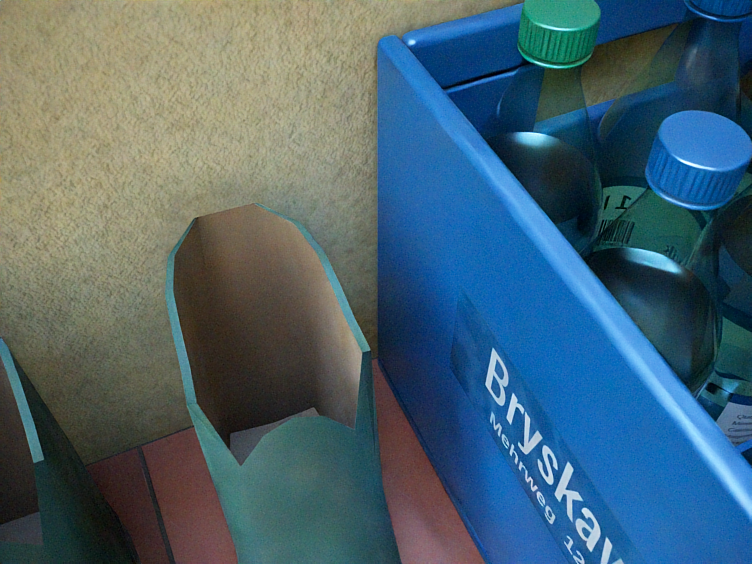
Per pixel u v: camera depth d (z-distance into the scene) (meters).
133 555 0.465
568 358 0.294
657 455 0.257
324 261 0.372
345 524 0.364
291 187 0.429
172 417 0.537
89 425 0.505
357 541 0.375
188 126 0.372
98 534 0.361
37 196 0.364
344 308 0.358
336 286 0.364
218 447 0.331
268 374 0.481
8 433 0.424
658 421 0.250
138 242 0.411
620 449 0.279
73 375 0.464
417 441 0.546
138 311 0.449
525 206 0.299
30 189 0.360
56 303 0.417
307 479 0.339
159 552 0.496
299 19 0.356
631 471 0.277
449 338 0.413
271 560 0.364
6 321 0.411
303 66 0.375
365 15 0.369
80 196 0.375
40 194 0.364
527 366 0.332
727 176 0.265
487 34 0.385
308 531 0.356
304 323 0.447
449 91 0.403
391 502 0.518
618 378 0.265
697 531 0.249
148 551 0.496
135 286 0.433
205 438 0.331
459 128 0.328
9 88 0.321
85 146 0.356
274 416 0.510
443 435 0.482
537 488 0.364
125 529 0.488
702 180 0.266
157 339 0.473
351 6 0.362
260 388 0.487
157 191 0.392
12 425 0.421
